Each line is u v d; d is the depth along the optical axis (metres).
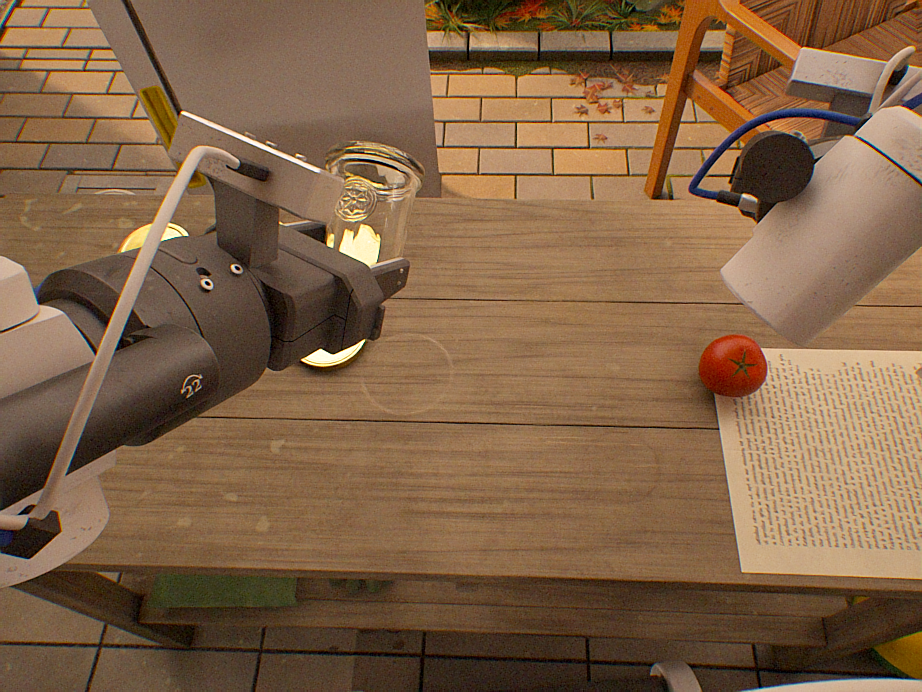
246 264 0.379
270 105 1.150
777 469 0.703
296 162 0.344
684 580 0.652
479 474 0.708
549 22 2.183
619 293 0.814
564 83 2.087
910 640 1.154
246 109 1.139
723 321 0.791
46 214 0.895
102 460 0.301
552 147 1.962
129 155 1.983
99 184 1.930
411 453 0.722
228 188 0.362
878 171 0.355
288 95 1.148
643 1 2.176
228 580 1.101
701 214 0.869
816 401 0.739
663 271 0.828
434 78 2.113
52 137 2.025
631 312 0.800
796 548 0.664
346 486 0.706
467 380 0.762
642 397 0.747
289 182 0.345
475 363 0.772
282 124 1.188
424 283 0.828
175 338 0.297
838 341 0.775
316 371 0.772
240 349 0.350
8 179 1.947
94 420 0.258
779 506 0.684
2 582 0.279
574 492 0.697
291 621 1.121
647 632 1.099
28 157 1.987
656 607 1.117
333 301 0.409
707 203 0.878
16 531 0.240
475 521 0.685
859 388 0.745
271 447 0.729
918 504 0.682
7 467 0.232
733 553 0.664
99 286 0.309
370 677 1.298
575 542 0.672
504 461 0.715
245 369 0.360
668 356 0.771
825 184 0.374
